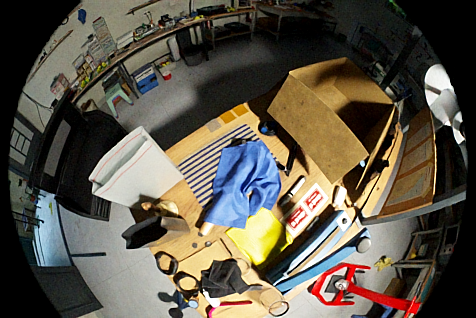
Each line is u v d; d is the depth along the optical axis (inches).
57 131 27.03
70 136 36.67
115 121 47.41
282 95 18.10
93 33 27.38
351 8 60.64
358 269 41.06
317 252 15.48
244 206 19.36
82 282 31.71
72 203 36.39
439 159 49.22
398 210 10.86
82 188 39.52
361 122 24.70
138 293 38.22
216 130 23.48
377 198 19.84
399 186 13.71
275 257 17.51
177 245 18.14
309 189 20.61
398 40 43.80
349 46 104.20
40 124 30.62
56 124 25.75
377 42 63.14
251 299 15.60
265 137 23.12
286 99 17.95
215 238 18.60
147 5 35.63
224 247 18.24
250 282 16.64
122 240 45.38
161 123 61.59
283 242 17.59
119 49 44.16
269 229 18.63
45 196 46.45
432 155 7.93
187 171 21.31
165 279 41.76
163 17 40.67
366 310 31.46
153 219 13.34
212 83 69.08
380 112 20.64
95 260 40.41
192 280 16.44
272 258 17.29
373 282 37.24
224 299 15.59
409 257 32.60
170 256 17.06
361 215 18.93
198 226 19.06
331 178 17.25
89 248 41.94
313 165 21.75
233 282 15.68
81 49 28.86
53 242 37.33
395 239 43.04
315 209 19.66
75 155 40.72
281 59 77.98
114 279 38.82
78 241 42.02
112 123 47.46
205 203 19.95
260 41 86.58
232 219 19.17
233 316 14.57
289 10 59.03
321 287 37.43
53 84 23.72
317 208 19.70
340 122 14.10
